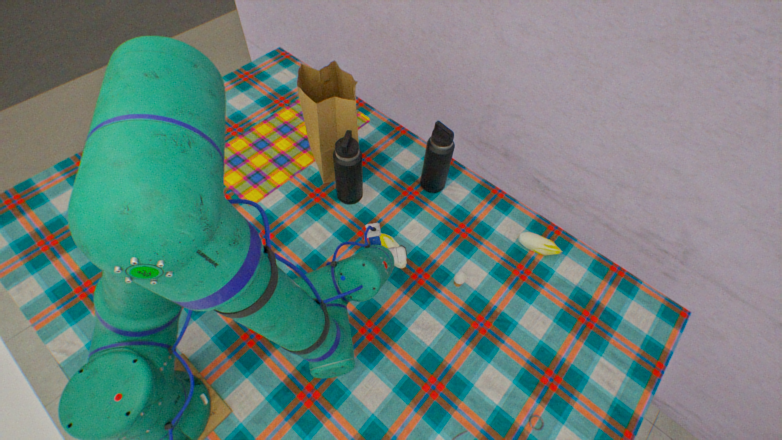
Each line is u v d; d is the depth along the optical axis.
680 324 1.187
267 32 2.095
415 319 1.148
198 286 0.424
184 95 0.433
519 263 1.270
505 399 1.042
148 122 0.390
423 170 1.354
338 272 0.875
